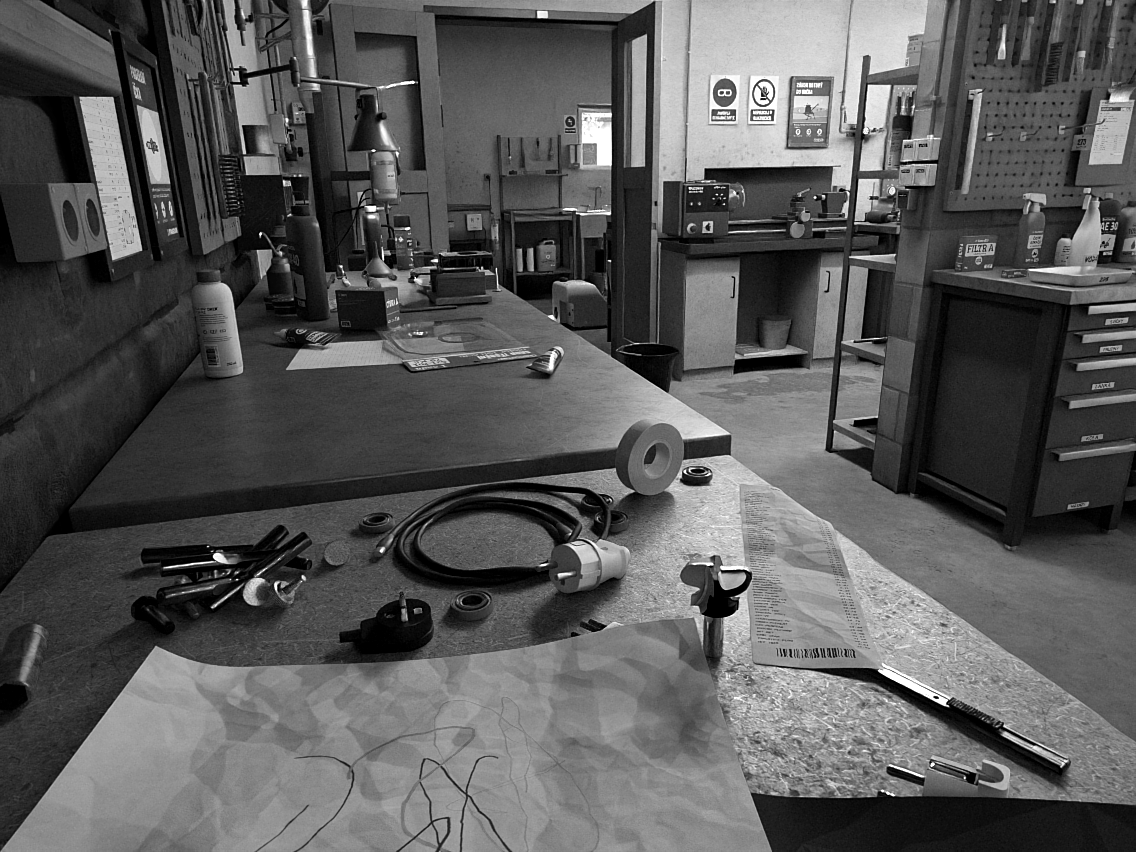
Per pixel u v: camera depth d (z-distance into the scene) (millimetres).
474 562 612
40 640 488
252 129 2357
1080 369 2277
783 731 421
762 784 385
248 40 3032
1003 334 2486
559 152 7836
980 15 2447
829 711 437
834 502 2899
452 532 664
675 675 448
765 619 525
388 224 3167
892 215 4781
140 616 533
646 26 4055
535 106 7698
